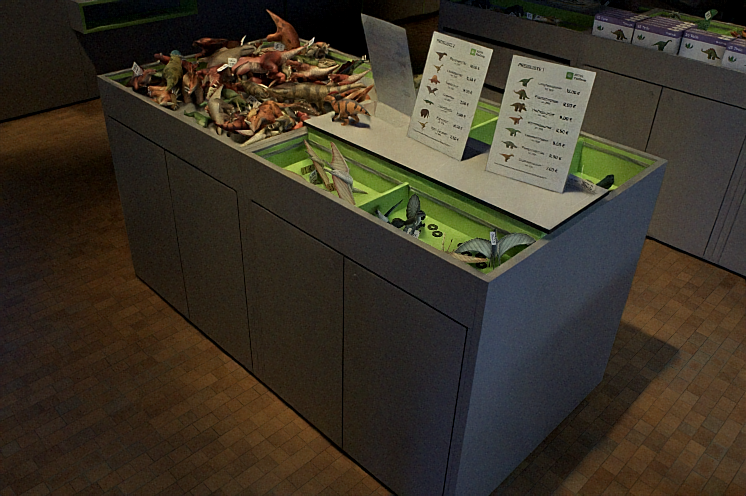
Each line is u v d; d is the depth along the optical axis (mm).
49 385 2277
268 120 2043
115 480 1957
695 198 2991
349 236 1621
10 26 4029
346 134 1882
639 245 2014
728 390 2362
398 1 6404
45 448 2046
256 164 1802
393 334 1640
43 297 2696
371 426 1882
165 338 2509
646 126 3030
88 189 3498
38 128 4171
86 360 2391
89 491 1920
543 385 1882
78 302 2677
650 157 1899
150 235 2536
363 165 1839
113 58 4598
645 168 1921
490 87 3620
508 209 1539
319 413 2081
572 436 2162
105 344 2468
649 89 2955
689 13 5748
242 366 2394
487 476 1851
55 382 2290
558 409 2098
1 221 3194
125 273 2860
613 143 1975
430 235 1652
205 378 2336
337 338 1834
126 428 2129
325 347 1900
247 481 1973
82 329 2536
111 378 2318
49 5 4145
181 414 2189
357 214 1565
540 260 1490
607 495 1968
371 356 1747
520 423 1871
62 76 4390
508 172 1674
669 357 2507
